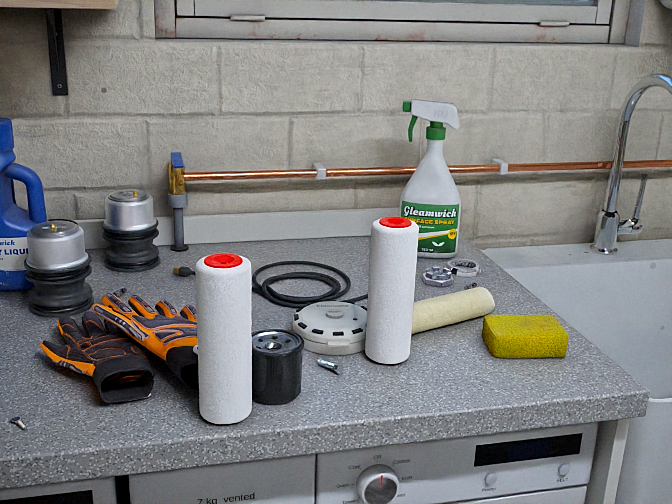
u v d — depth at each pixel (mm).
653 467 1066
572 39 1525
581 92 1512
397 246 945
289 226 1446
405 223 958
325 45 1366
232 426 862
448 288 1257
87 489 888
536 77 1480
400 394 938
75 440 827
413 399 929
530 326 1050
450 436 918
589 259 1526
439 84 1439
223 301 807
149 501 913
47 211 1349
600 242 1556
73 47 1271
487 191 1536
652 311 1569
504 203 1554
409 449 976
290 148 1413
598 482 1062
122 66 1299
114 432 843
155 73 1315
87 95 1301
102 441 827
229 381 840
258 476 937
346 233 1478
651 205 1637
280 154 1413
